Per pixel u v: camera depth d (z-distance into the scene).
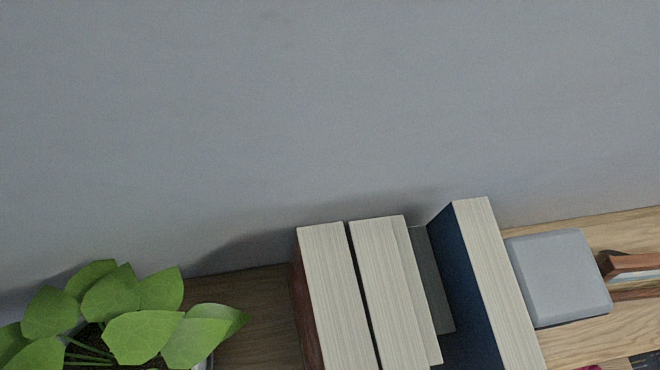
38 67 0.185
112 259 0.444
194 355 0.404
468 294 0.413
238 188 0.341
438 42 0.220
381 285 0.383
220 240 0.457
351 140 0.302
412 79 0.247
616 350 0.633
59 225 0.342
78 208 0.320
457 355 0.457
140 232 0.390
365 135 0.299
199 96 0.224
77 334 0.457
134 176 0.291
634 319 0.654
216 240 0.454
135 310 0.403
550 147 0.388
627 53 0.265
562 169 0.455
